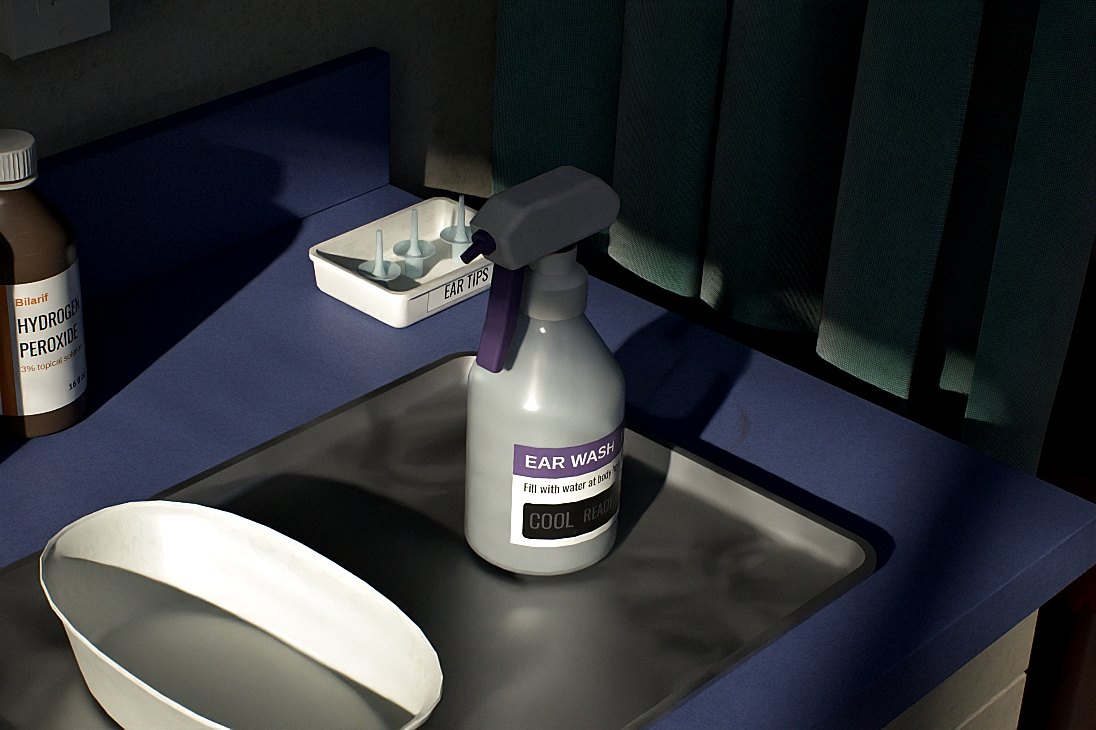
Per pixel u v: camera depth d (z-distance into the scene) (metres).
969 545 1.210
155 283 1.437
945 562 1.195
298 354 1.364
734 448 1.288
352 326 1.397
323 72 1.495
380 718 1.052
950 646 1.155
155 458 1.255
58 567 1.071
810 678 1.102
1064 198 1.362
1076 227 1.384
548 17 1.513
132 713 1.016
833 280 1.428
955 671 1.172
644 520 1.217
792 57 1.397
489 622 1.130
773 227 1.462
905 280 1.370
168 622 1.111
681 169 1.483
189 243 1.454
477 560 1.178
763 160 1.432
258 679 1.074
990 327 1.388
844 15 1.451
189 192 1.438
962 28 1.281
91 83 1.372
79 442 1.266
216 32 1.433
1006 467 1.282
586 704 1.076
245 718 1.048
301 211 1.522
